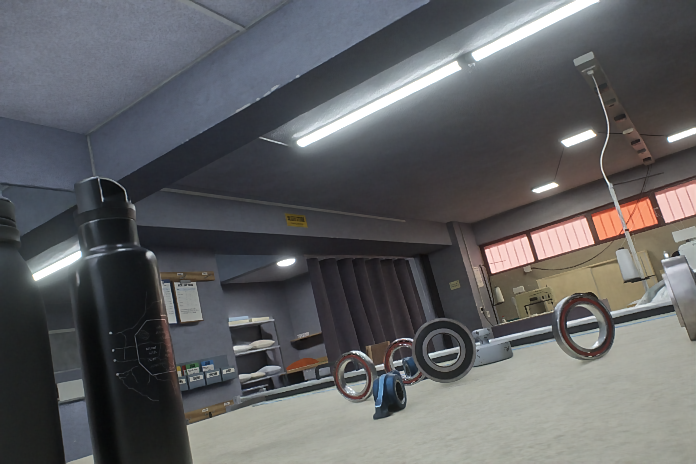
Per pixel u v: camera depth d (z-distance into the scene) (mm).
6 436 382
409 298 7681
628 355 558
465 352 715
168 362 480
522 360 786
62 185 2823
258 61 2424
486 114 4248
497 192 7030
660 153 7160
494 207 7948
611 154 6545
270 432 679
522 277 8324
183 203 4069
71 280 478
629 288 7413
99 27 2232
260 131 2730
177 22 2318
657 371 422
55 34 2210
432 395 638
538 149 5560
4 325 401
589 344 771
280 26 2369
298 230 5129
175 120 2682
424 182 5711
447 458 309
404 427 457
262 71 2410
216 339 4484
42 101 2636
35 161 2745
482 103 4012
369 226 6261
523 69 3618
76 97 2672
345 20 2198
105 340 457
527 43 3277
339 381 801
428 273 8115
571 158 6256
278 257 6006
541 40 3284
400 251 7514
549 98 4248
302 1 2314
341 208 5883
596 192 7850
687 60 4189
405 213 6903
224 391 4385
